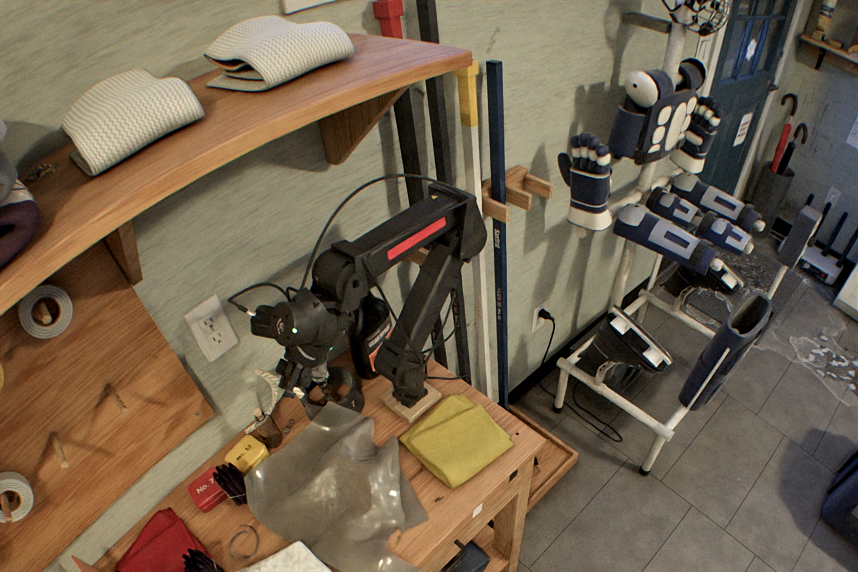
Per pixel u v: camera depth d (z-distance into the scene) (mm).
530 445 960
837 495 1665
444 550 956
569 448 1839
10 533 647
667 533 1749
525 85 903
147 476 862
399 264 1036
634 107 1054
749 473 1859
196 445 919
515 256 1342
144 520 898
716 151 1872
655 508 1794
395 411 993
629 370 1879
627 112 998
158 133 346
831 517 1698
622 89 1132
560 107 1028
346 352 1079
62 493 700
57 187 349
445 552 968
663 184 1355
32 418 586
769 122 2110
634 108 1058
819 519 1765
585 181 1087
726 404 2013
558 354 2023
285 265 817
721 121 1709
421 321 834
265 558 862
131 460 787
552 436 1863
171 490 933
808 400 2034
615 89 1112
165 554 845
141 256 600
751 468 1869
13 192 290
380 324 939
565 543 1737
